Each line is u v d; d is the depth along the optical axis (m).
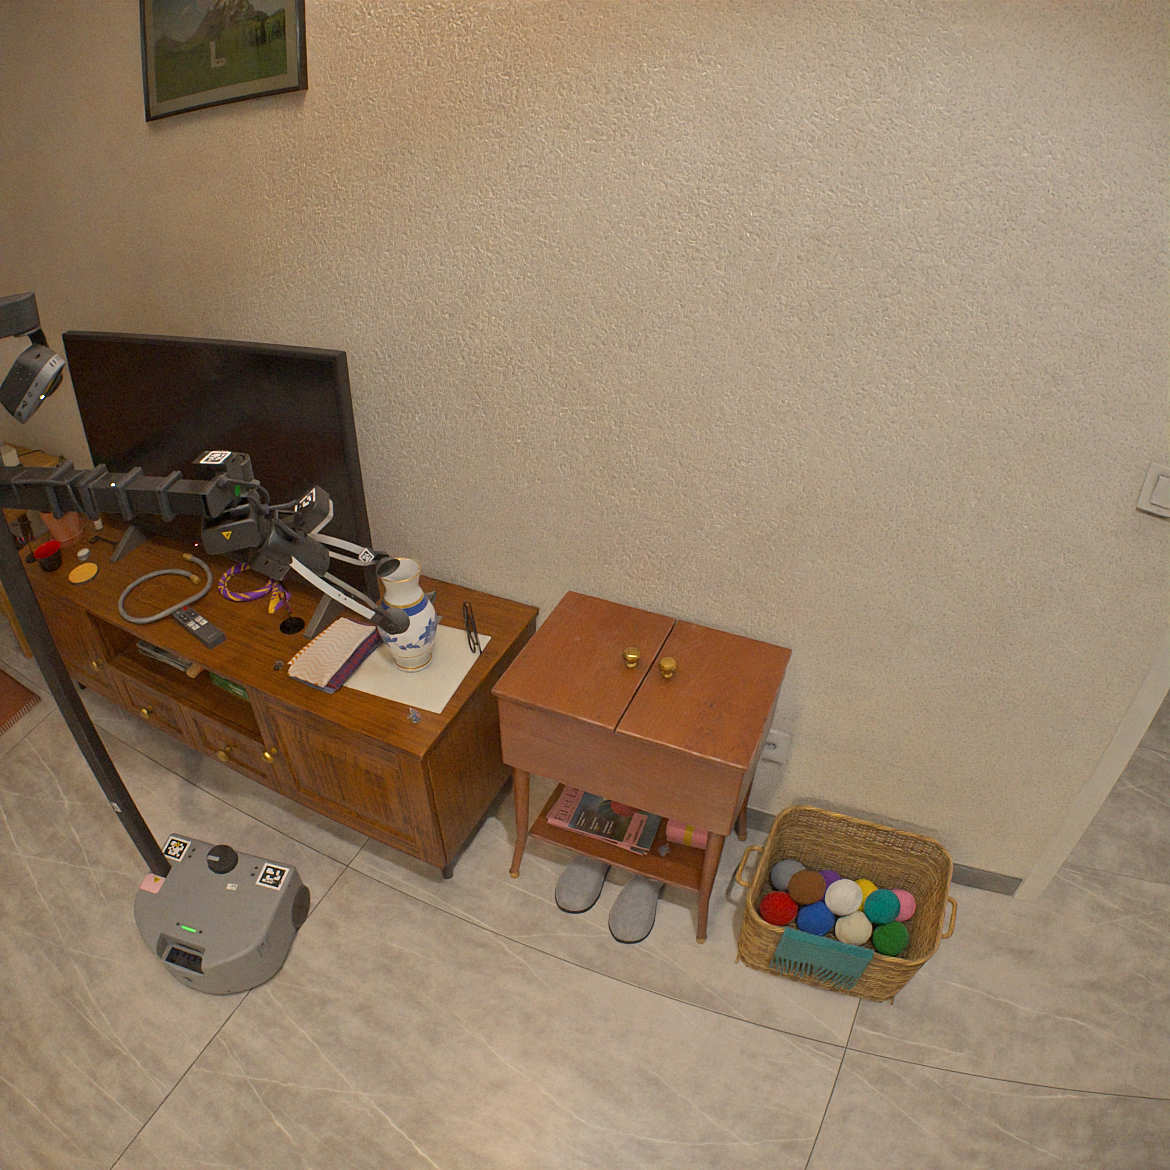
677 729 1.362
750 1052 1.412
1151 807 1.823
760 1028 1.456
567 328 1.403
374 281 1.510
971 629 1.373
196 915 1.482
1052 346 1.048
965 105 0.909
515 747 1.517
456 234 1.383
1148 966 1.417
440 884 1.771
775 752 1.729
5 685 2.246
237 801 1.944
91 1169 1.069
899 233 1.069
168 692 1.827
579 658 1.513
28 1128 1.103
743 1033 1.450
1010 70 0.844
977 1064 1.315
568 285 1.355
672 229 1.222
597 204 1.248
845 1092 1.312
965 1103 1.244
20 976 1.419
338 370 1.372
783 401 1.309
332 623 1.723
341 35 1.221
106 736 2.102
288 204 1.485
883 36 0.901
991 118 0.902
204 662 1.610
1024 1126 1.167
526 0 1.074
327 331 1.627
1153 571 1.142
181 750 2.079
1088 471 1.120
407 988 1.542
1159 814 1.798
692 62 1.045
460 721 1.561
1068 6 0.738
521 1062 1.408
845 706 1.592
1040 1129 1.151
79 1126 1.145
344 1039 1.429
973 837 1.629
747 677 1.466
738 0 0.955
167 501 0.877
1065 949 1.511
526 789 1.612
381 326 1.564
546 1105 1.328
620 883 1.779
